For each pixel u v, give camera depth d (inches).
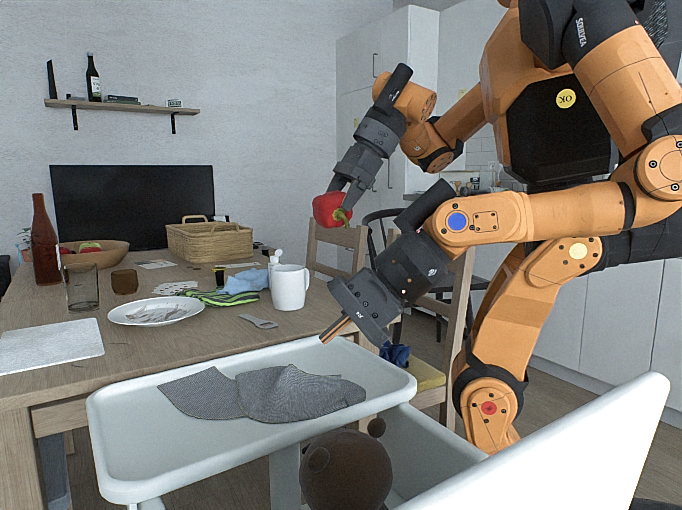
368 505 16.33
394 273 23.81
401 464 25.80
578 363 84.16
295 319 38.02
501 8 102.53
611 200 21.82
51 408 28.31
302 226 149.56
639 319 74.05
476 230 22.44
